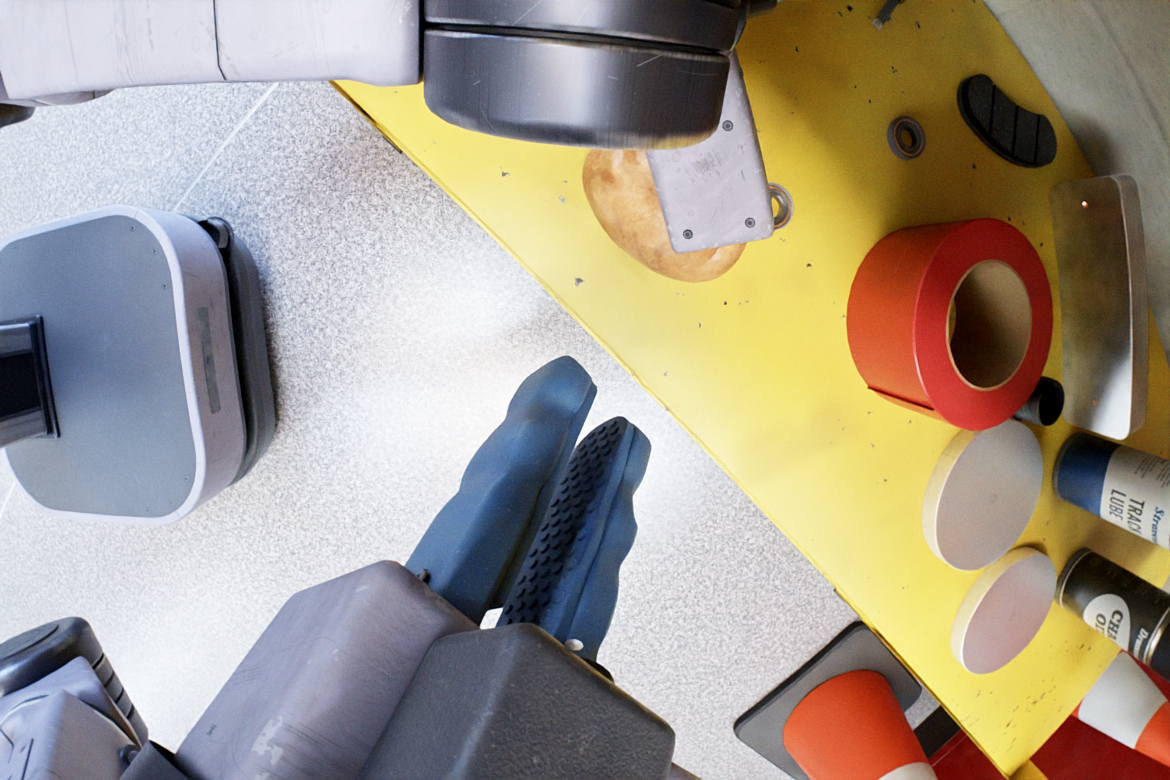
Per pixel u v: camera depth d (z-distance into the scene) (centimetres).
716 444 34.7
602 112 9.0
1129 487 25.9
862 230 33.2
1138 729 33.1
